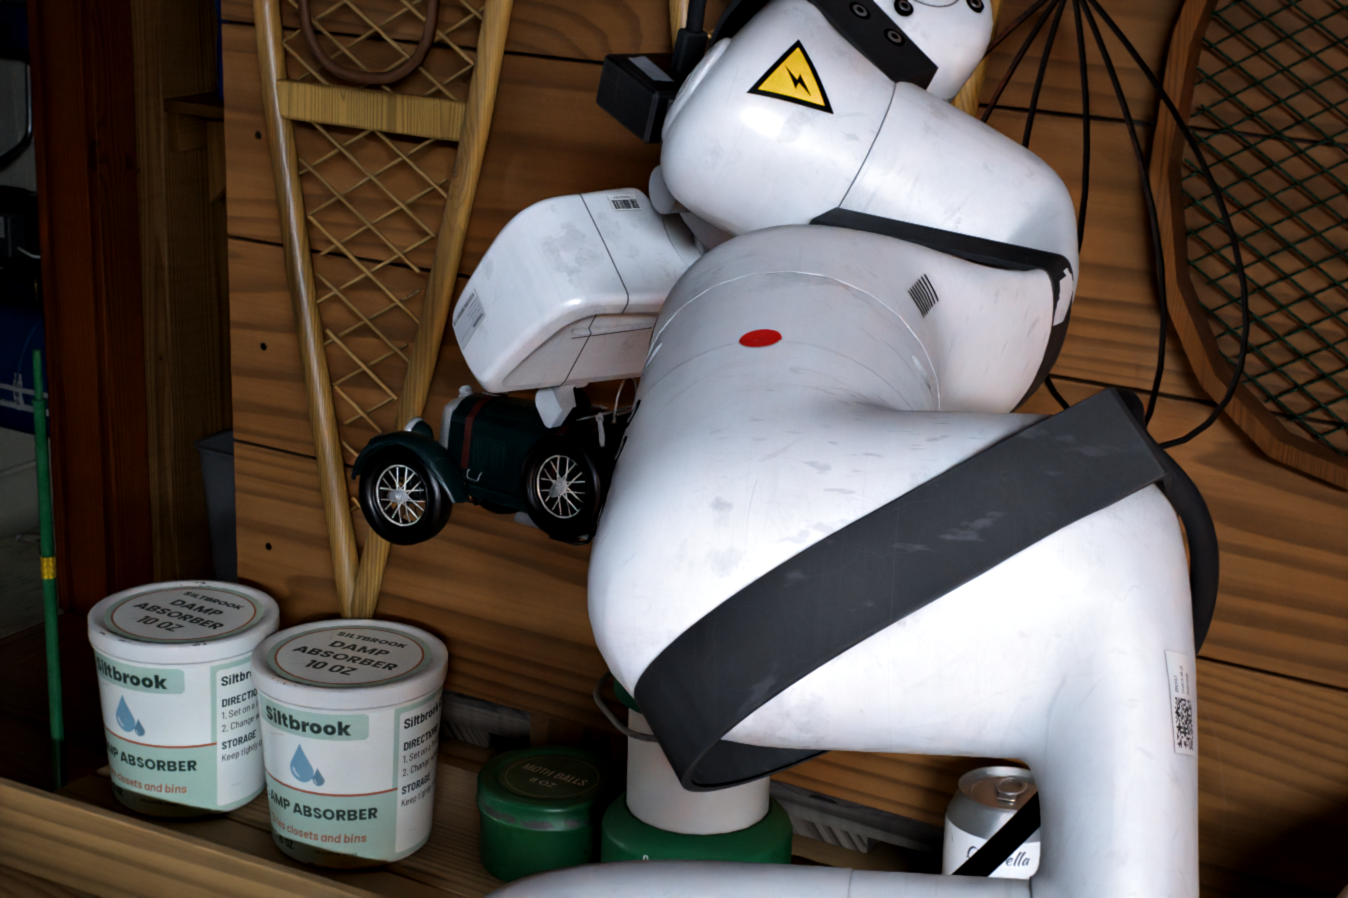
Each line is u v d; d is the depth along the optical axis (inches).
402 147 57.71
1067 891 20.46
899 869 59.43
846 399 22.64
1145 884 19.95
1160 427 49.06
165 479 152.17
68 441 147.70
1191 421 48.67
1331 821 49.20
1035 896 20.70
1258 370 47.65
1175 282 46.99
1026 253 28.86
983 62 47.81
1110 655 20.54
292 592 63.31
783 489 21.31
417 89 57.04
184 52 146.65
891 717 21.49
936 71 31.54
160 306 148.87
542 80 55.07
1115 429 21.23
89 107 140.10
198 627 57.55
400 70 54.60
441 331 56.02
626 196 36.22
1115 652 20.53
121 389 146.08
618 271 35.21
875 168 30.11
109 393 145.22
